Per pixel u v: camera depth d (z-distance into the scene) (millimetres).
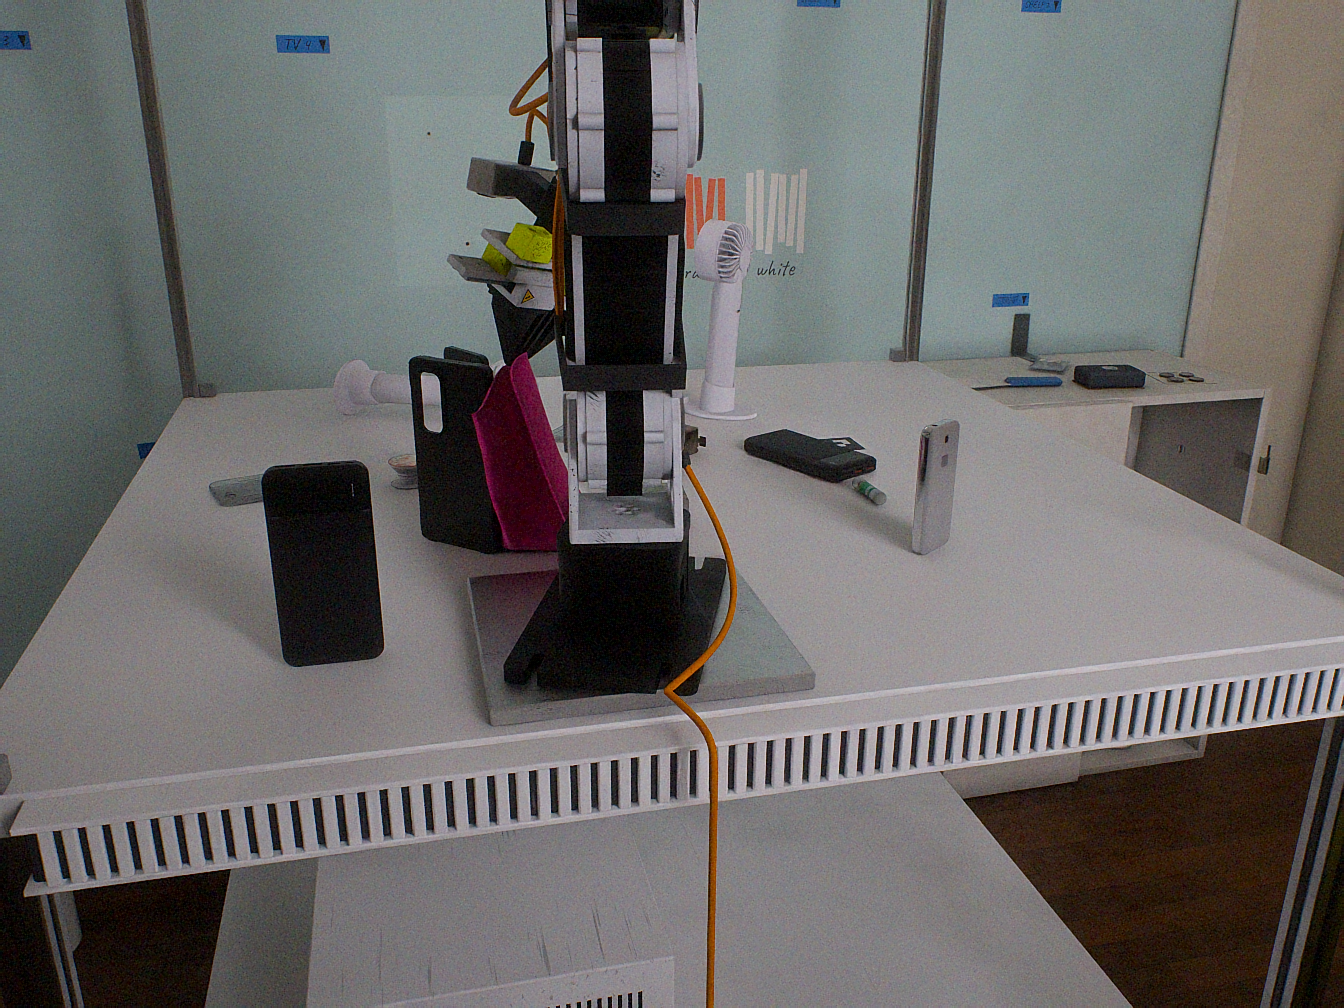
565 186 649
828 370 1654
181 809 645
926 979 1322
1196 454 2117
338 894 1191
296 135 1751
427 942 1125
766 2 1858
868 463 1196
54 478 1829
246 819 661
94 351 1781
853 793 1671
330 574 777
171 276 1433
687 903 1443
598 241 681
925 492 972
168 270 1429
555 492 930
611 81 591
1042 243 2125
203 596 908
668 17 642
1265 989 1027
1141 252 2183
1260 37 2183
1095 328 2213
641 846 1551
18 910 694
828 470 1174
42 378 1775
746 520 1075
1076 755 2083
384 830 685
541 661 771
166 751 696
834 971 1333
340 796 670
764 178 1954
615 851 1261
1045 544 1022
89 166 1695
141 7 1329
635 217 646
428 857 1250
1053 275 2153
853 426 1378
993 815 2010
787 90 1914
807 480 1186
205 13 1667
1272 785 2102
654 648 777
